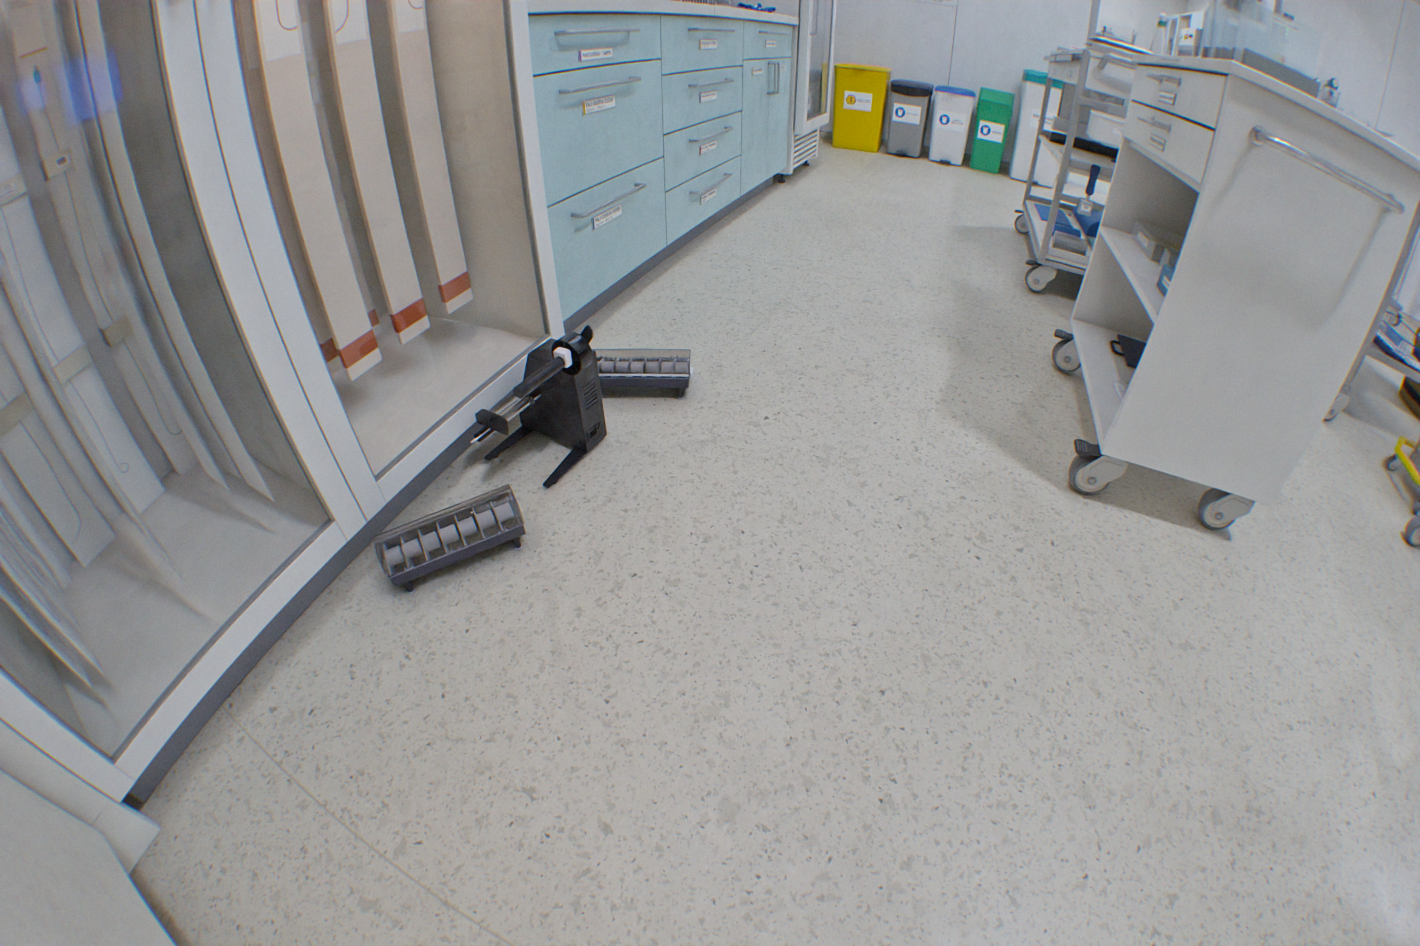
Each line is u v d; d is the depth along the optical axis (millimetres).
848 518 1076
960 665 829
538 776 696
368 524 991
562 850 620
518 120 982
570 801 672
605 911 563
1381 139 434
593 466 1185
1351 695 654
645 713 778
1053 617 887
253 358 637
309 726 709
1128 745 692
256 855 536
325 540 823
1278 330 716
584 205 1395
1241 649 789
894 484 1148
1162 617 866
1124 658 811
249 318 612
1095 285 1361
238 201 543
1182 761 654
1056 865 575
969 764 704
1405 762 506
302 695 747
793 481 1154
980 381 1455
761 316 1706
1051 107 3111
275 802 605
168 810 542
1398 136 1988
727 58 1879
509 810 655
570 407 1143
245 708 710
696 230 2236
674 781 700
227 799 588
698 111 1806
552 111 1162
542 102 1121
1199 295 763
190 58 398
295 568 771
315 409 756
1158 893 509
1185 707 724
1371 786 505
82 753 403
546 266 1207
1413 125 1853
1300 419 769
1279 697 697
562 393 1130
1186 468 945
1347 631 765
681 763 721
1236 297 730
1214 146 622
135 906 327
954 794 672
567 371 1029
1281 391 766
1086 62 1368
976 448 1239
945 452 1227
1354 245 559
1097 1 2774
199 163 471
